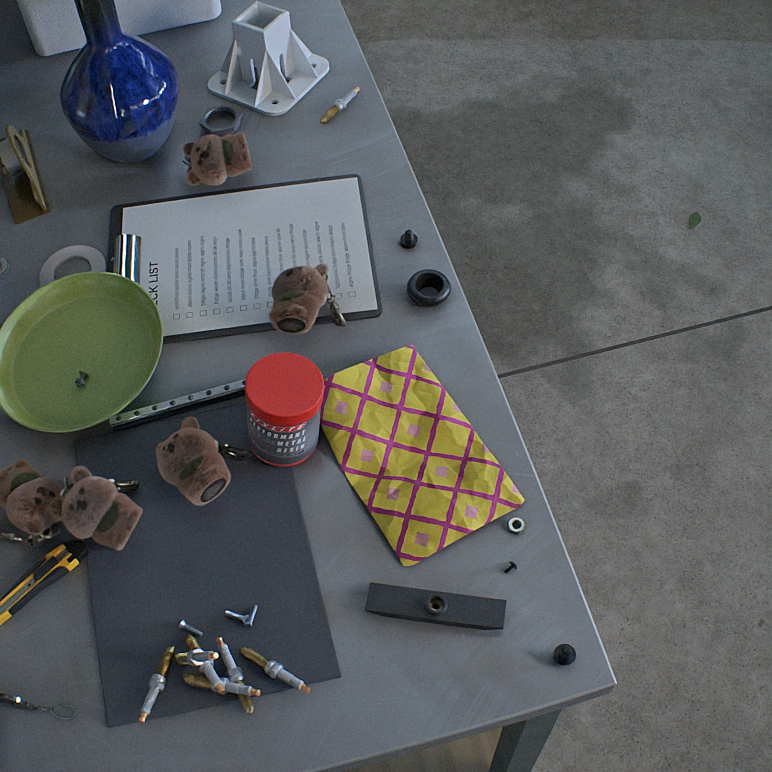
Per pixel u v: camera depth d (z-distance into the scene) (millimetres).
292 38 1314
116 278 1120
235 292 1146
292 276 1087
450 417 1034
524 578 945
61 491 970
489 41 2763
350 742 864
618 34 2772
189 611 936
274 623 927
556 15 2828
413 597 928
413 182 1238
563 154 2495
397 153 1268
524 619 922
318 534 980
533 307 2228
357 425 1023
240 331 1116
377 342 1104
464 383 1070
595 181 2439
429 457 1021
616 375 2120
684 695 1730
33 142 1317
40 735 873
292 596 941
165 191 1249
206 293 1147
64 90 1180
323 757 858
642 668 1764
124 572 960
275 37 1284
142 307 1112
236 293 1145
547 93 2629
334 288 1143
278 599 940
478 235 2352
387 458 1021
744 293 2230
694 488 1963
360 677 898
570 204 2398
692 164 2466
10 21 1488
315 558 966
